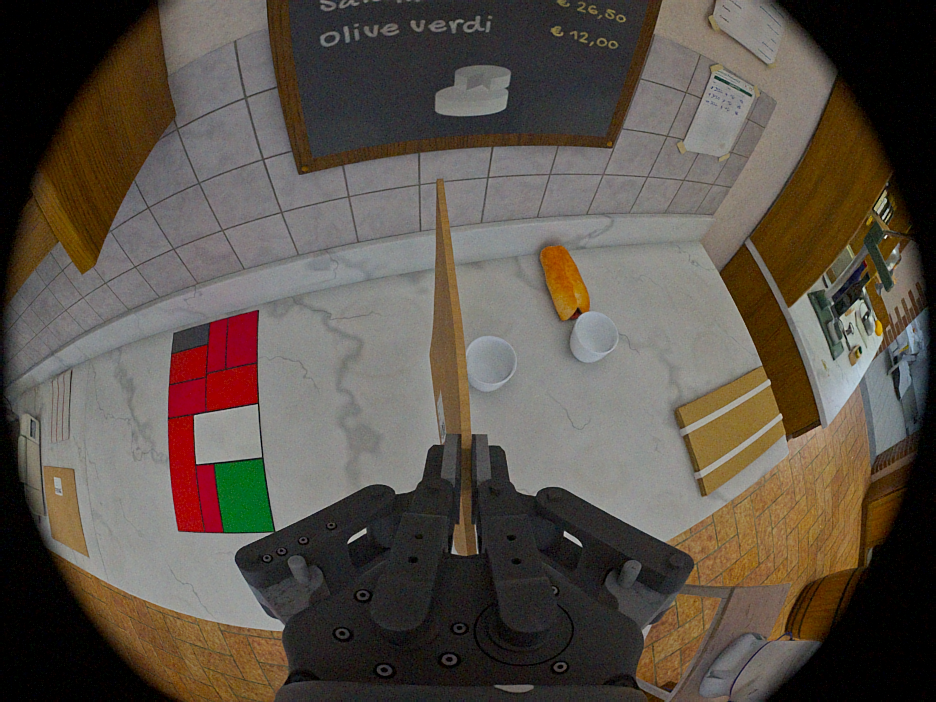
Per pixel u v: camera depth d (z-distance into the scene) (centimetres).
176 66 19.5
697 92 39.2
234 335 59.3
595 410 58.6
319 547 8.8
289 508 48.2
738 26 22.0
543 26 29.2
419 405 57.1
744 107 40.1
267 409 54.6
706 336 66.9
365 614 6.6
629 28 28.5
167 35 13.7
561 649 5.6
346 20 24.2
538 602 6.3
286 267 56.6
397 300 64.9
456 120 40.9
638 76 36.3
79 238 12.8
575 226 66.0
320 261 58.0
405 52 30.3
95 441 45.0
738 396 59.2
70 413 45.4
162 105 21.3
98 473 42.1
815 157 45.1
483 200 57.3
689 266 75.0
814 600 74.7
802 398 71.8
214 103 27.7
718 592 50.5
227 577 41.0
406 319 63.4
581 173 55.5
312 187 45.8
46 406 42.6
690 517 50.7
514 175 53.6
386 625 5.6
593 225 66.7
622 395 60.0
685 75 36.3
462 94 37.4
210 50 20.7
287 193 45.2
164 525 42.3
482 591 7.6
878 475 117.0
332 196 48.5
